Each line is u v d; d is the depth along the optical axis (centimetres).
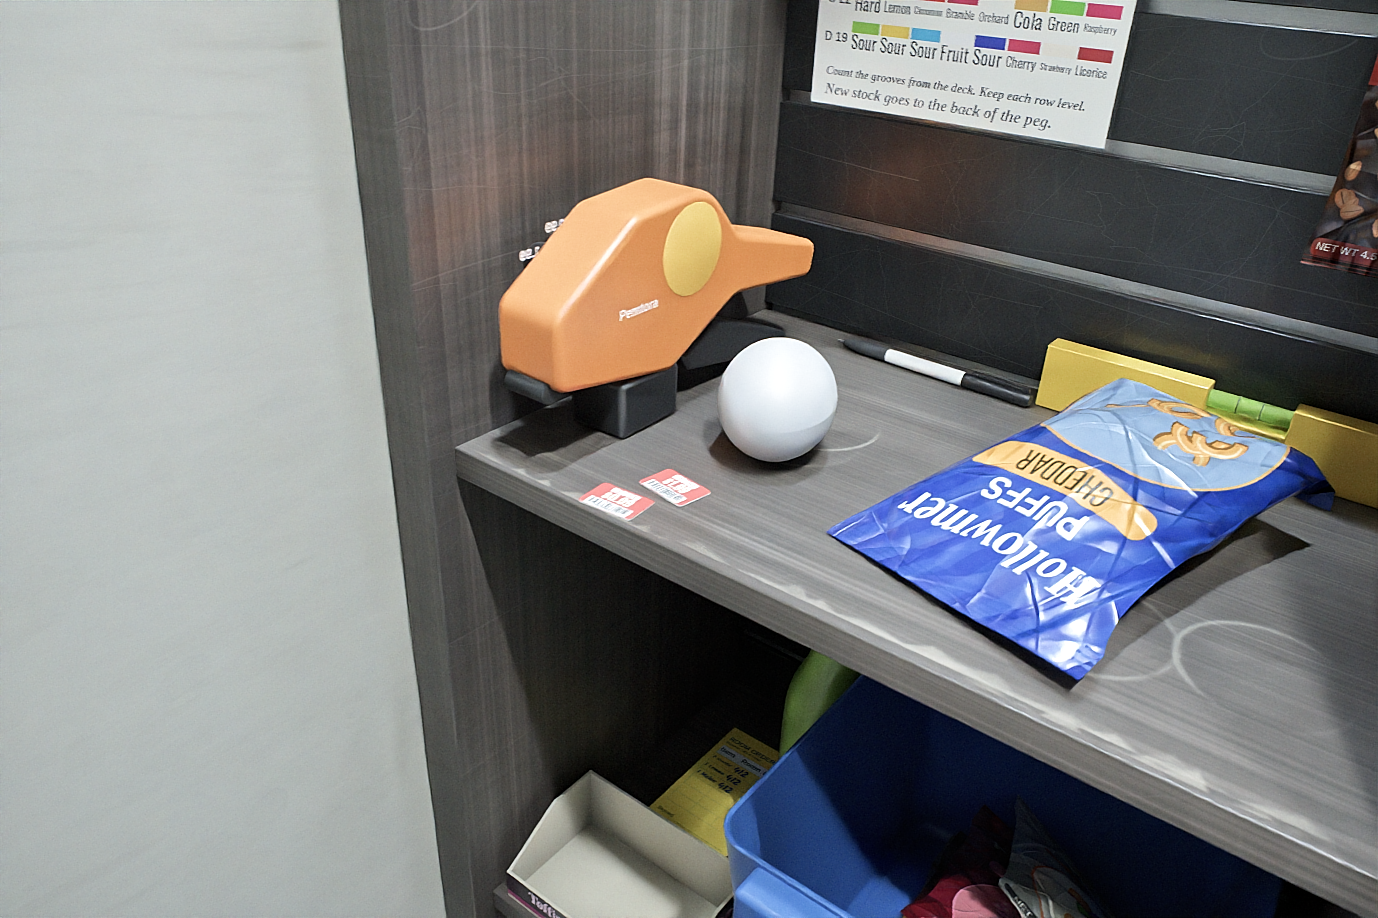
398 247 48.5
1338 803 34.6
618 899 71.7
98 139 39.1
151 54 39.6
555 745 72.7
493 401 56.1
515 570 62.5
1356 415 54.1
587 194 56.7
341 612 57.3
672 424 58.2
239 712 53.8
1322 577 47.0
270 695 55.1
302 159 46.3
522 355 50.7
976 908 59.4
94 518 44.0
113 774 48.8
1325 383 54.5
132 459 44.5
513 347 50.9
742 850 51.7
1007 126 59.5
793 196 70.8
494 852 70.9
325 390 51.5
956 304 66.2
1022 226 61.6
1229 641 42.4
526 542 62.5
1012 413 61.4
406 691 63.8
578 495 50.8
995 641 41.8
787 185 70.8
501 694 65.5
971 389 64.0
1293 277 53.6
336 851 63.4
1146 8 54.3
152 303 42.9
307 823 60.6
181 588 48.6
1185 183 55.2
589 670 73.1
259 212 45.5
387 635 60.8
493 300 53.6
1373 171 46.9
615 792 74.1
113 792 49.2
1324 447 53.4
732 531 48.4
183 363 45.0
